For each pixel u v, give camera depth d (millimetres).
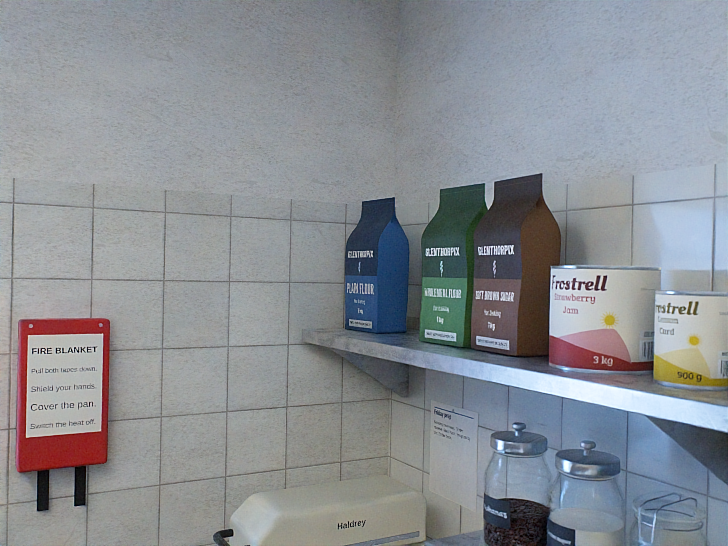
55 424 1423
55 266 1461
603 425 1252
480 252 1289
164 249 1570
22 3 1429
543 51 1405
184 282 1593
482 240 1278
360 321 1657
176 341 1586
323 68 1764
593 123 1291
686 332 882
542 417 1382
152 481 1565
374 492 1552
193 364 1606
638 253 1194
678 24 1142
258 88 1680
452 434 1626
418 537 1562
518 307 1186
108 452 1518
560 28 1366
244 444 1669
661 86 1168
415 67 1797
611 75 1258
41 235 1447
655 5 1180
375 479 1651
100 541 1512
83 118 1489
